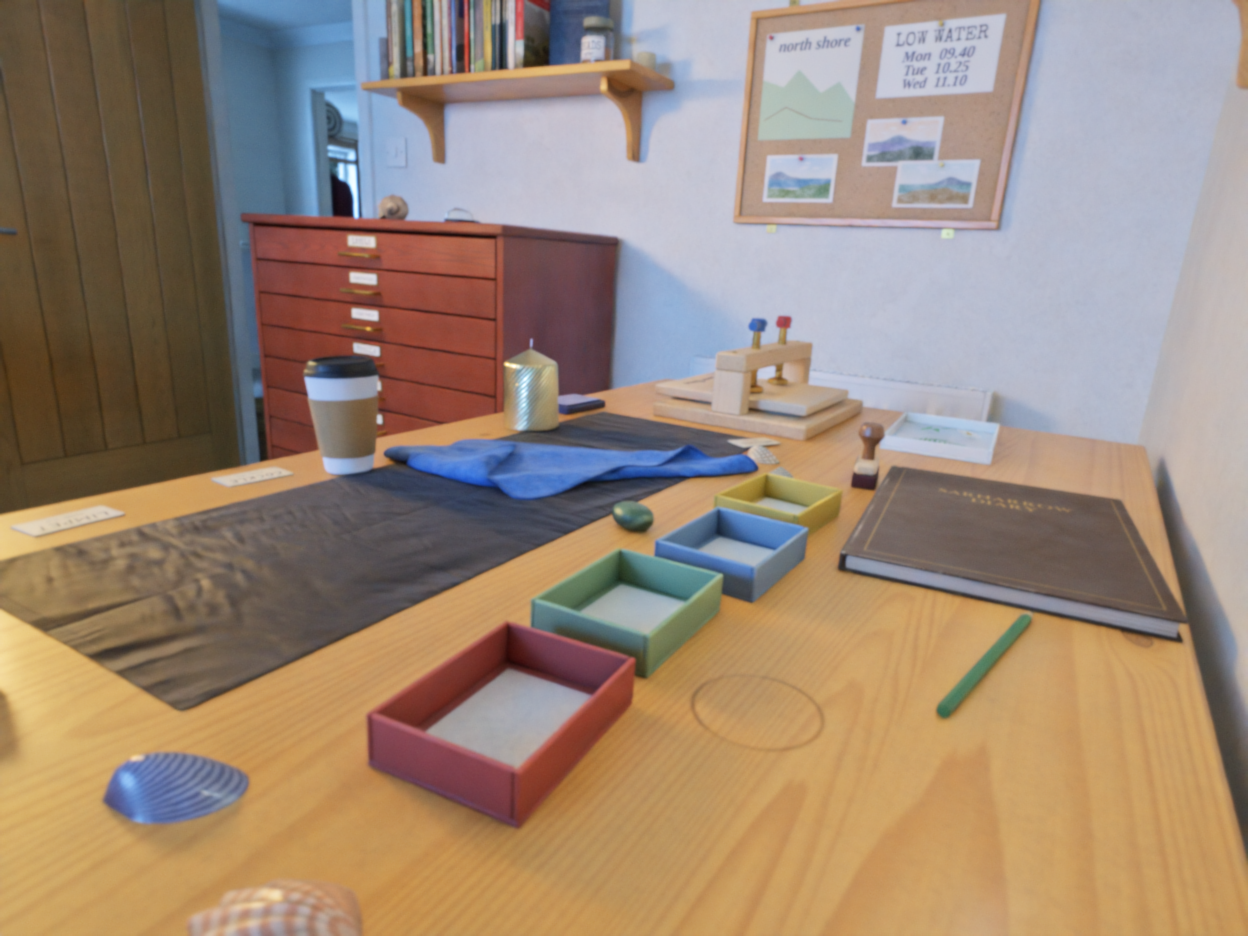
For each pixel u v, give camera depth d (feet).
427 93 6.894
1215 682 1.668
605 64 5.641
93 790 0.996
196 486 2.198
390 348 6.211
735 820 1.002
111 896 0.841
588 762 1.099
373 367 2.352
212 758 1.066
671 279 6.485
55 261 8.102
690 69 6.025
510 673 1.290
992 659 1.428
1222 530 1.920
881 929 0.852
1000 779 1.118
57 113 7.904
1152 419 4.341
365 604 1.534
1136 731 1.262
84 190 8.219
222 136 9.462
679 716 1.222
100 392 8.693
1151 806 1.083
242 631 1.403
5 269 7.748
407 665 1.325
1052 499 2.393
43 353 8.152
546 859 0.920
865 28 5.293
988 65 4.967
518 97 6.810
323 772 1.049
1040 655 1.496
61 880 0.859
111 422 8.849
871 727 1.225
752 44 5.684
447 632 1.446
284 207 19.007
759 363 3.425
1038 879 0.938
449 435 2.970
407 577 1.669
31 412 8.153
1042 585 1.710
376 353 6.297
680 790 1.052
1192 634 2.008
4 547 1.717
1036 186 5.003
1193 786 1.133
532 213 7.076
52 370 8.259
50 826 0.934
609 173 6.580
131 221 8.663
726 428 3.394
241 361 10.189
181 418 9.542
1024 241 5.100
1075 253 4.969
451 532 1.944
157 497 2.090
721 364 3.336
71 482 8.600
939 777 1.114
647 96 6.256
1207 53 4.453
